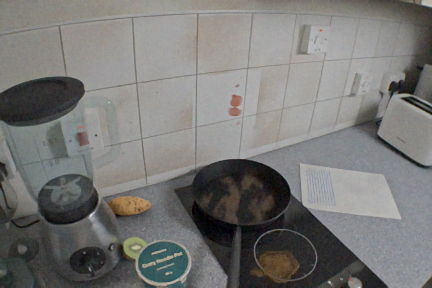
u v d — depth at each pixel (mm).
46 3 478
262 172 836
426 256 591
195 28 651
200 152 844
